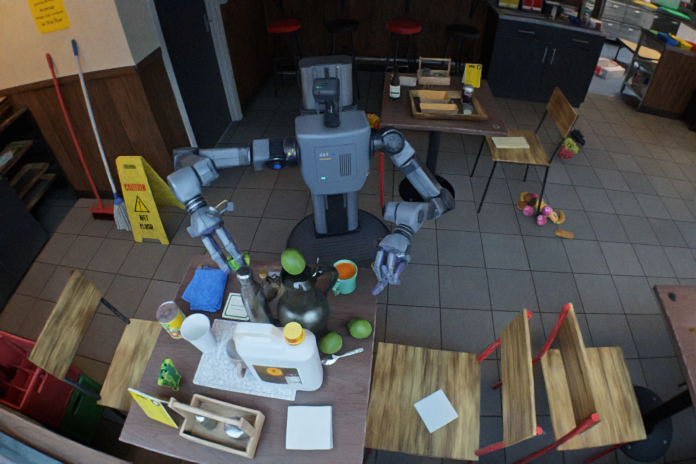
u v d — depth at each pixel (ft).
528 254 7.293
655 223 7.819
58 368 3.323
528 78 11.167
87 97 6.148
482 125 6.161
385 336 6.173
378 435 3.693
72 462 2.523
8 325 6.136
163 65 6.817
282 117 11.213
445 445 3.581
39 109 6.739
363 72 13.455
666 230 7.646
